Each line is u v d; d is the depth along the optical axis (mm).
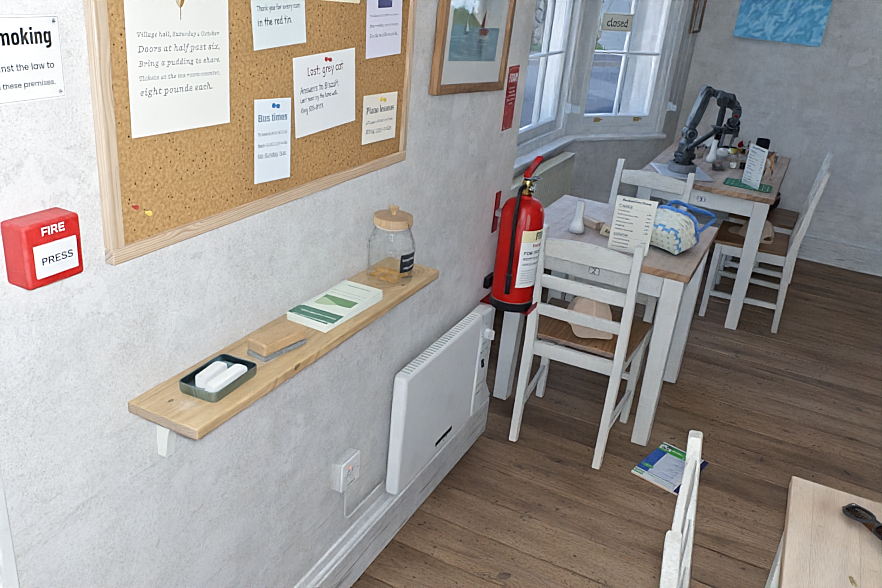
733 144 5478
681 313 3491
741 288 4155
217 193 1340
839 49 5013
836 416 3496
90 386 1208
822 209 5360
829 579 1421
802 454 3182
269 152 1428
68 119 1050
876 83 4983
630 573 2457
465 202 2386
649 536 2628
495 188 2589
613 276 2950
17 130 988
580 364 2872
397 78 1794
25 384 1098
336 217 1733
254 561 1796
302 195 1557
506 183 2673
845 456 3200
